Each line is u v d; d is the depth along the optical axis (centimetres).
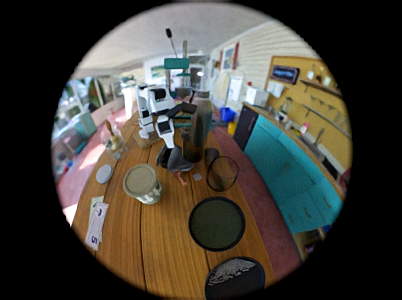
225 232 18.3
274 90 116.5
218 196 25.0
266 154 119.4
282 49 68.9
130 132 48.5
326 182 36.3
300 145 65.2
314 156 52.0
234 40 165.1
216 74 341.0
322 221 29.6
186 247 15.3
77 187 72.6
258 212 96.4
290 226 64.5
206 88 509.4
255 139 141.3
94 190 19.6
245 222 19.2
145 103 32.5
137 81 451.7
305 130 80.8
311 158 53.1
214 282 8.3
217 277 9.3
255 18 53.4
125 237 13.5
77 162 106.9
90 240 7.9
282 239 62.3
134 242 13.4
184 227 19.3
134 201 21.9
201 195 26.7
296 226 56.5
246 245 15.5
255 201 108.7
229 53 233.4
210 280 8.8
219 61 292.9
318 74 36.4
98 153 140.5
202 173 32.7
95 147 152.6
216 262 12.6
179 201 24.6
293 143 76.2
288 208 75.2
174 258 12.8
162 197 24.7
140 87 24.8
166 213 21.4
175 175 31.1
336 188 25.3
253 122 138.8
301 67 57.2
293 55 58.7
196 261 12.8
